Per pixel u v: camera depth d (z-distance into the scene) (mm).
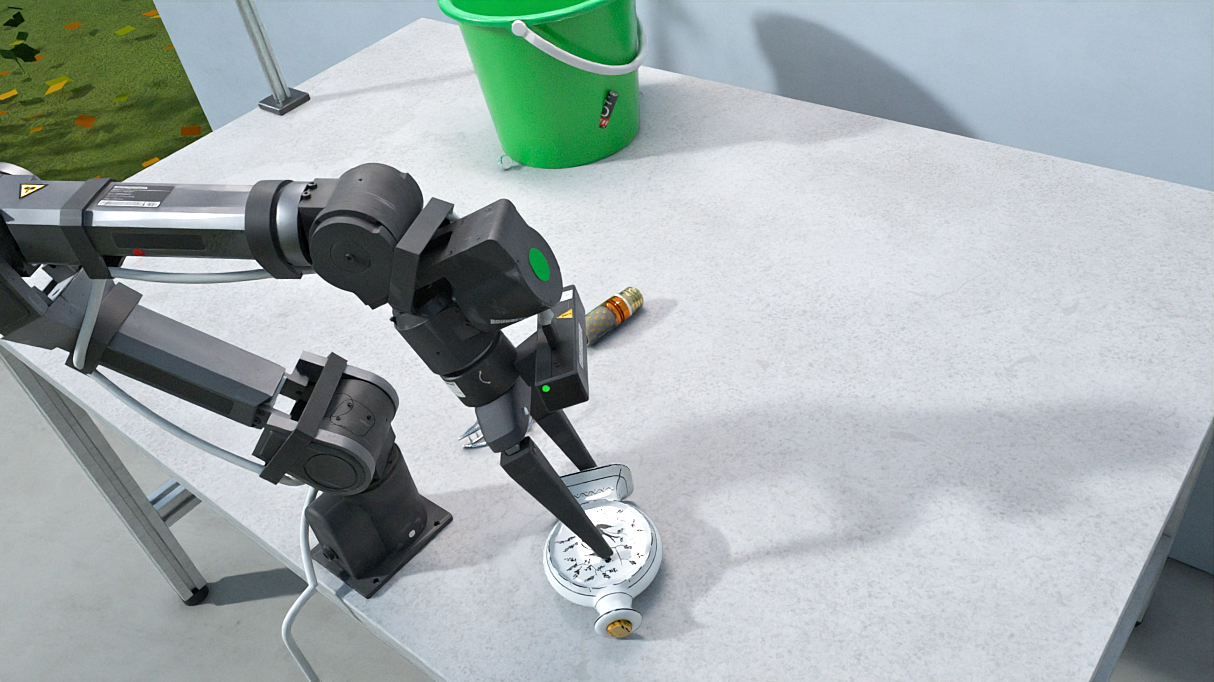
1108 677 1161
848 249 1058
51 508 1959
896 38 1279
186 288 1183
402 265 603
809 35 1358
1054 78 1181
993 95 1243
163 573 1652
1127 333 903
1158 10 1065
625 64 1222
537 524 829
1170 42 1077
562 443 787
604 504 789
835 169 1182
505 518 839
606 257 1110
